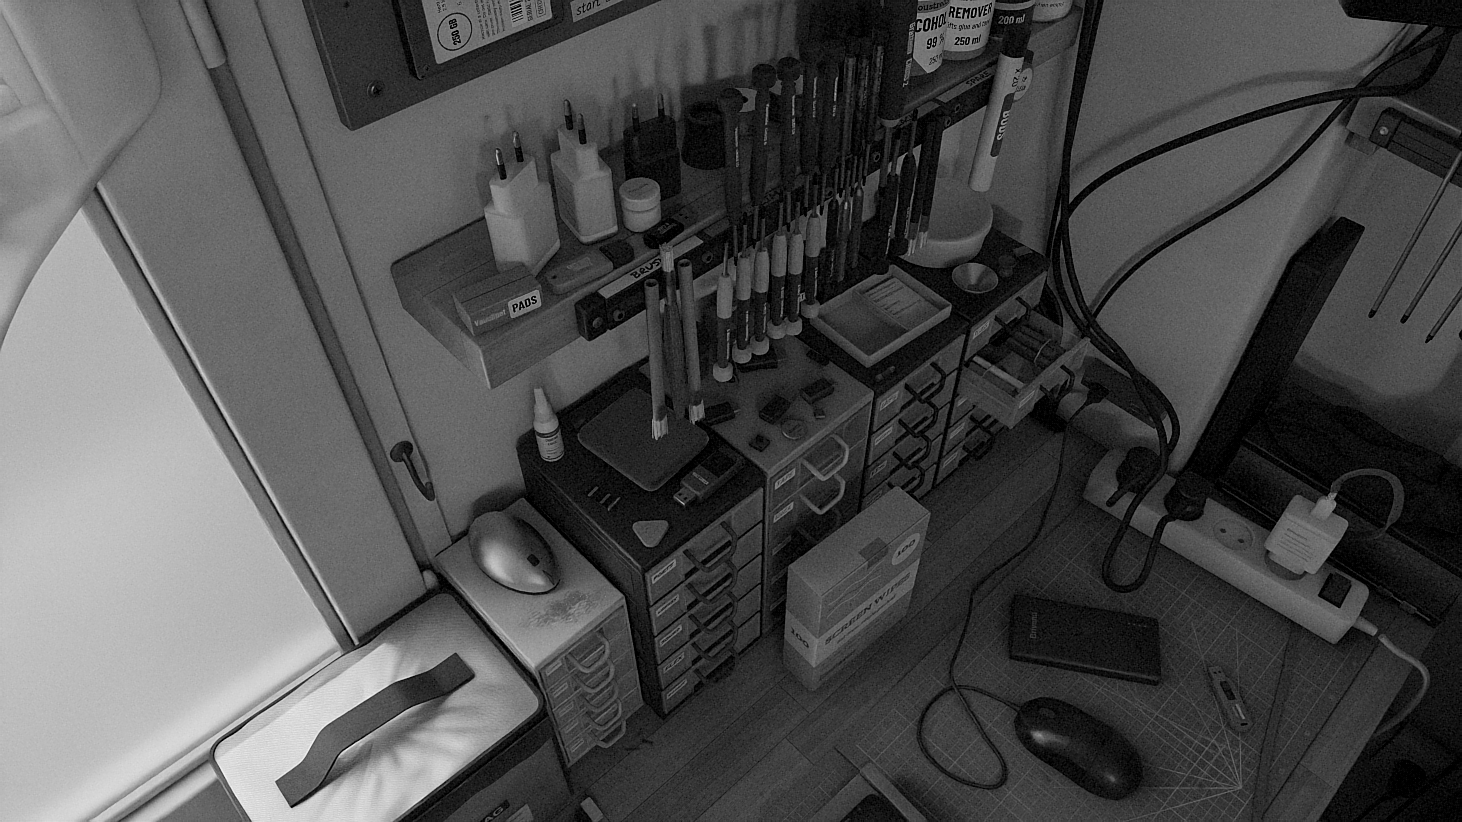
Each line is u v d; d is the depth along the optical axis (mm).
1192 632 944
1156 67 832
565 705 822
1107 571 981
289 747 699
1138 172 899
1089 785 832
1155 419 944
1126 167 864
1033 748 856
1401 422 1063
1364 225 983
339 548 691
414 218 614
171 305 506
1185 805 832
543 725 718
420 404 705
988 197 1049
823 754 870
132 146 449
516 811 781
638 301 621
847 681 917
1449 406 1013
